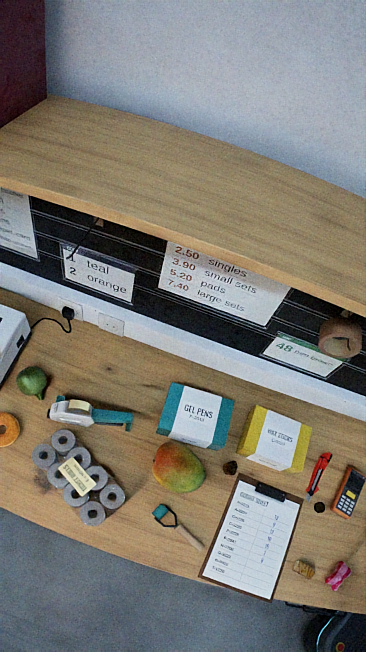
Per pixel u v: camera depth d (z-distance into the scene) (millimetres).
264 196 510
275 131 565
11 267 1079
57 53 542
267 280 795
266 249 443
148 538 868
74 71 566
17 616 1276
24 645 1209
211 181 504
